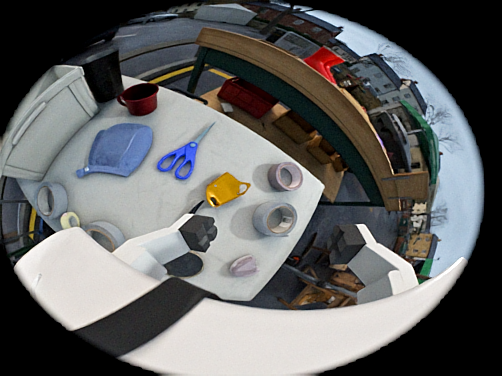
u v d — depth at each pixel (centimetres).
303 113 53.1
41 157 9.6
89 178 20.8
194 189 30.7
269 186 38.2
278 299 127.2
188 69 94.1
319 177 118.5
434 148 110.8
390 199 63.8
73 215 17.1
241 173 35.2
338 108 37.8
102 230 18.5
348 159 65.3
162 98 27.4
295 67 27.5
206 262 30.4
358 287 114.4
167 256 5.5
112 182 23.4
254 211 36.0
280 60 26.3
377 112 302.9
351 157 62.4
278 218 38.9
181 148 28.8
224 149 33.8
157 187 27.6
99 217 21.5
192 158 29.6
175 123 29.2
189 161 30.5
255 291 35.1
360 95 348.1
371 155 48.9
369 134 39.7
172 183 28.9
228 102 87.7
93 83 10.1
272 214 38.1
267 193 37.8
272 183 37.2
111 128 20.8
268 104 76.2
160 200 27.7
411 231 489.9
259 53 25.1
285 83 39.9
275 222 38.4
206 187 31.7
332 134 56.1
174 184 29.0
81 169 18.8
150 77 78.4
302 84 34.9
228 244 32.9
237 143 35.3
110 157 21.2
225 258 32.3
